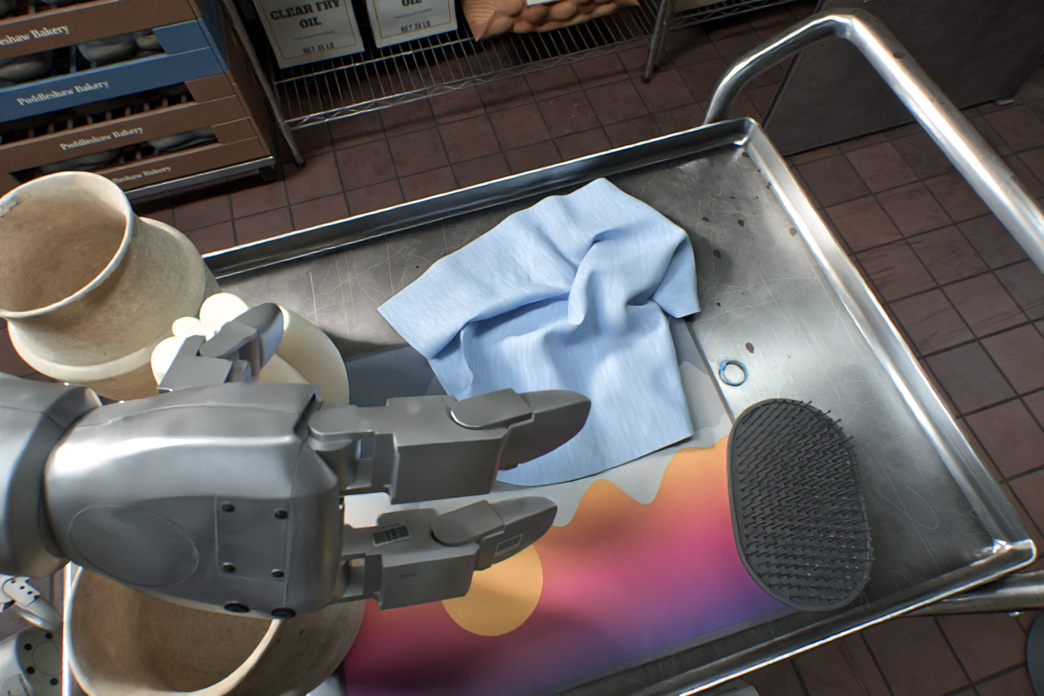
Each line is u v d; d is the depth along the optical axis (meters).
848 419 0.441
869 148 1.725
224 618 0.361
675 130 1.762
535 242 0.496
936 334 1.469
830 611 0.386
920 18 1.371
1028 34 1.550
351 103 1.821
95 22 1.157
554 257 0.488
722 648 0.378
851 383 0.453
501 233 0.513
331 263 0.504
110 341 0.344
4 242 0.344
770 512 0.375
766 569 0.361
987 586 0.384
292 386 0.188
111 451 0.168
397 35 1.676
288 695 0.280
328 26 1.593
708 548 0.400
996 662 1.166
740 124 0.546
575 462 0.421
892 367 0.456
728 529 0.406
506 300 0.459
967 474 0.417
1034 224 0.382
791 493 0.380
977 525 0.408
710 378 0.453
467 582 0.229
